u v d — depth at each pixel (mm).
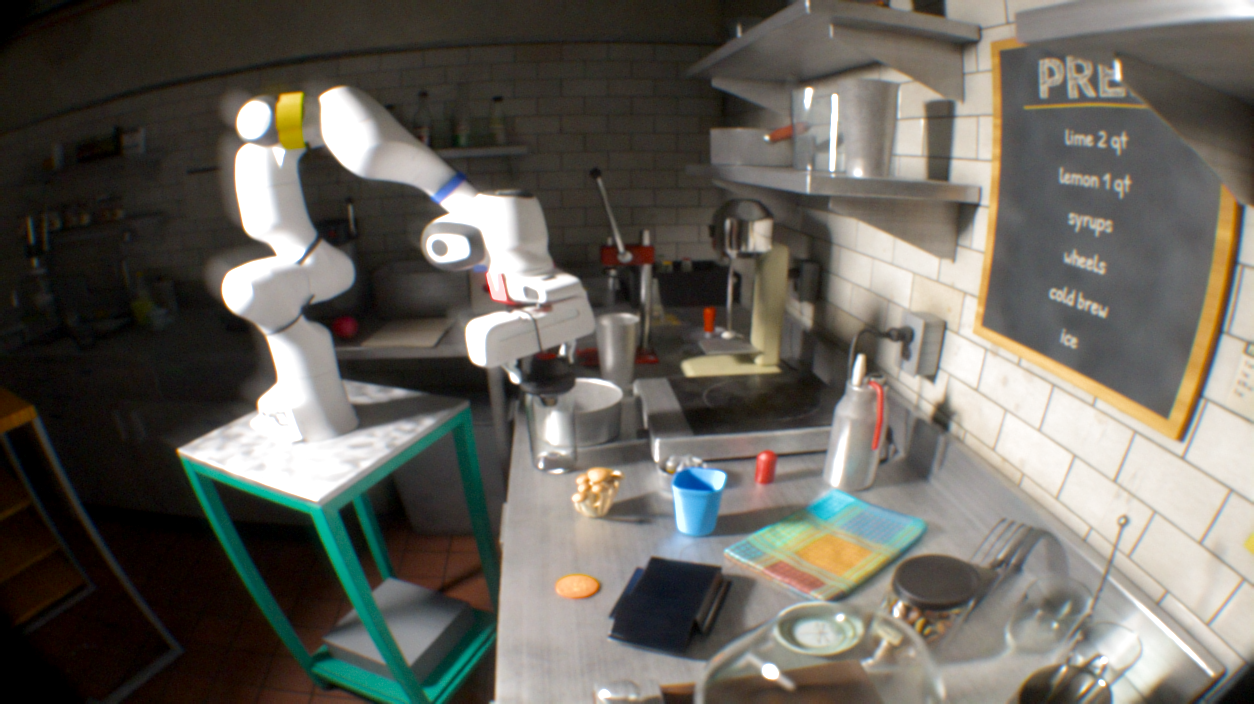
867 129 816
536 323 885
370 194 2073
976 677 489
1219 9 169
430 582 1764
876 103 795
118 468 1649
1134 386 520
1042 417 696
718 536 806
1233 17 163
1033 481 706
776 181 885
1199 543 412
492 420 2150
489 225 827
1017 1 612
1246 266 382
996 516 741
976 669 501
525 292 841
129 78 1721
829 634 585
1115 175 522
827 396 1147
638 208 2217
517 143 2079
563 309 932
